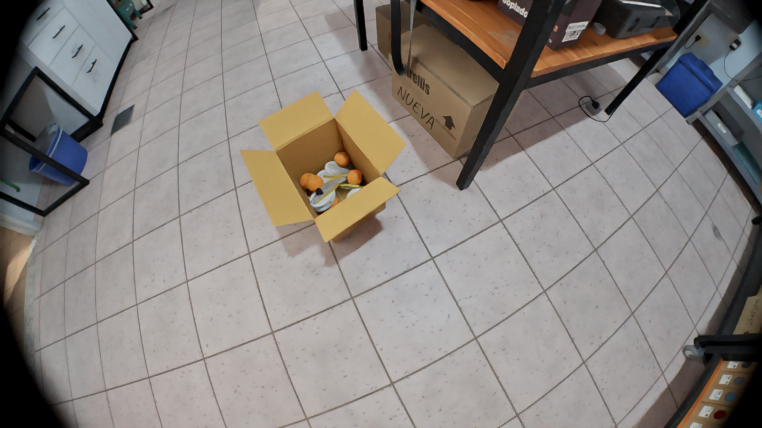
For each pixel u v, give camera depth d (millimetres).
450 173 969
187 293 770
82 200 944
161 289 770
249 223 890
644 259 791
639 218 868
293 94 1178
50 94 831
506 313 745
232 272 810
